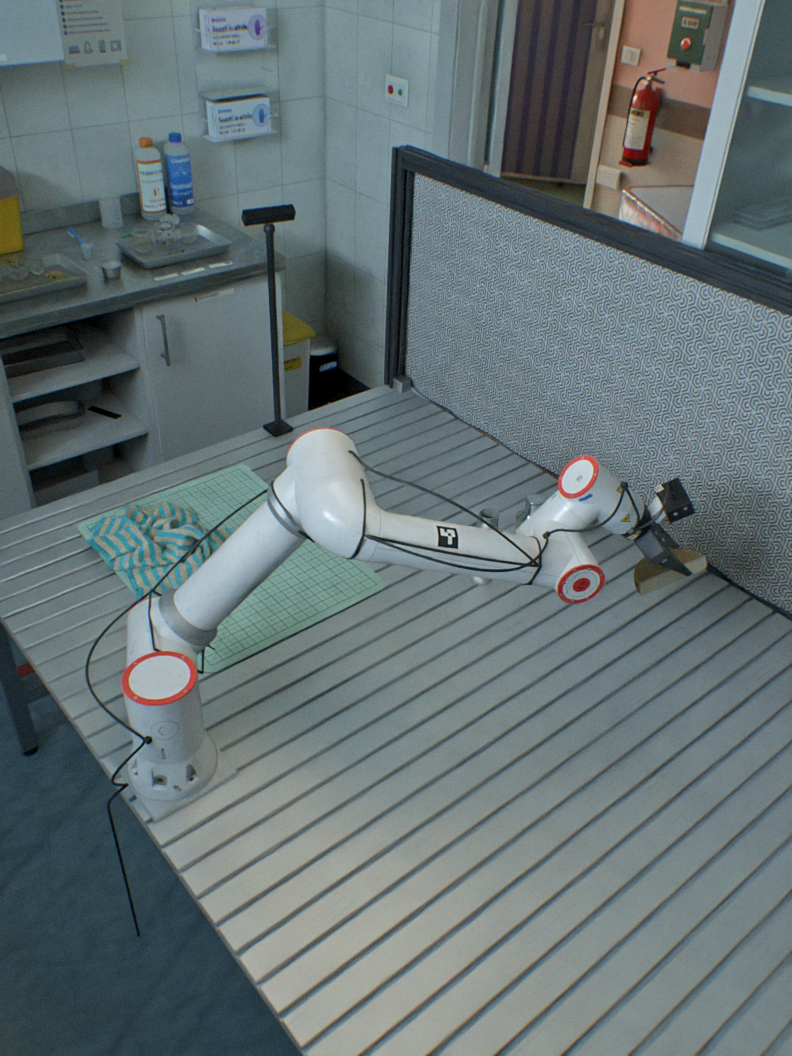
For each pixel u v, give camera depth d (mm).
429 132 3130
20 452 2827
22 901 2148
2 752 2489
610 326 2057
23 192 3026
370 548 1340
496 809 1544
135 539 2012
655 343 1966
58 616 1893
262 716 1687
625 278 1977
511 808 1545
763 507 1907
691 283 1847
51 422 3008
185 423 3127
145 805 1512
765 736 1689
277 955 1330
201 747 1526
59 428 3038
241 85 3297
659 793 1580
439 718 1698
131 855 2254
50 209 3091
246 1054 1896
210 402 3147
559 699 1761
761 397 1824
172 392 3033
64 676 1760
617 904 1412
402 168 2330
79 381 2843
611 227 1894
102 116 3060
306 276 3890
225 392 3165
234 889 1410
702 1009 1288
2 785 2404
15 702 2360
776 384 1790
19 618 1873
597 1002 1291
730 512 1987
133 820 2333
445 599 1963
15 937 2078
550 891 1425
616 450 2167
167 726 1439
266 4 3211
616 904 1411
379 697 1734
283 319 3689
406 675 1796
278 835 1489
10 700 2346
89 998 1976
